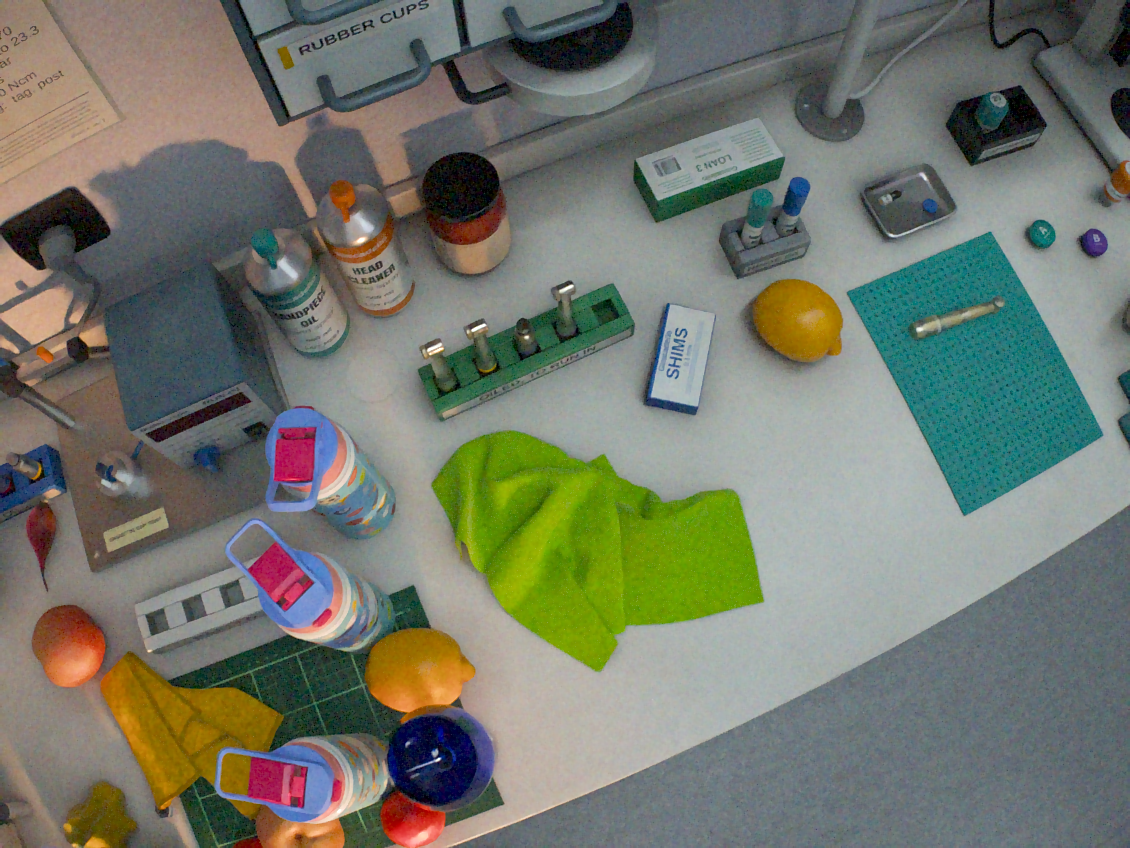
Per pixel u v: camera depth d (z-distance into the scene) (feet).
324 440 2.273
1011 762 5.274
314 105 1.861
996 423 2.950
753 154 3.150
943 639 5.563
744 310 3.106
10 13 1.729
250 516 2.914
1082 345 3.043
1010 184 3.258
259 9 1.550
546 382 3.039
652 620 2.783
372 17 1.699
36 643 2.545
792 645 2.751
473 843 5.242
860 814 5.227
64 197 2.369
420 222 3.238
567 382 3.037
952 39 3.487
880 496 2.892
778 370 3.036
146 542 2.849
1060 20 3.543
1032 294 3.109
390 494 2.830
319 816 1.982
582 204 3.246
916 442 2.946
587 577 2.794
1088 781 5.185
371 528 2.787
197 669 2.745
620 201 3.247
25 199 2.323
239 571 2.758
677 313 3.017
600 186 3.268
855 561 2.828
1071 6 3.575
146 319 2.624
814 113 3.329
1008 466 2.902
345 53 1.760
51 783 2.617
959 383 2.999
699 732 2.675
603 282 3.148
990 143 3.141
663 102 3.223
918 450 2.937
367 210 2.622
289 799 1.943
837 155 3.299
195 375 2.563
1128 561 5.663
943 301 3.096
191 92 2.301
